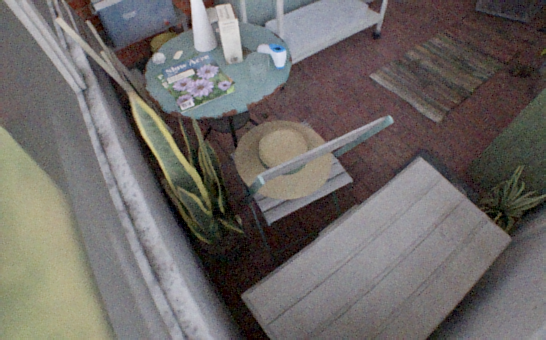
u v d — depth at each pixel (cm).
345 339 76.3
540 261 80.8
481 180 152.6
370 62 214.5
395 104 190.7
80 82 86.6
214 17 197.0
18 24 62.3
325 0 206.7
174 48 117.1
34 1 97.3
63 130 56.5
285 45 113.9
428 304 79.5
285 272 87.1
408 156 168.5
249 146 118.9
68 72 81.3
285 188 108.4
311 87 201.6
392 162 166.8
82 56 99.7
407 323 77.3
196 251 144.8
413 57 215.7
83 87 88.4
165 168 66.0
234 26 95.5
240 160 116.2
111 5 154.1
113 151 74.8
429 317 77.7
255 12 206.1
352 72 208.8
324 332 77.7
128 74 168.4
